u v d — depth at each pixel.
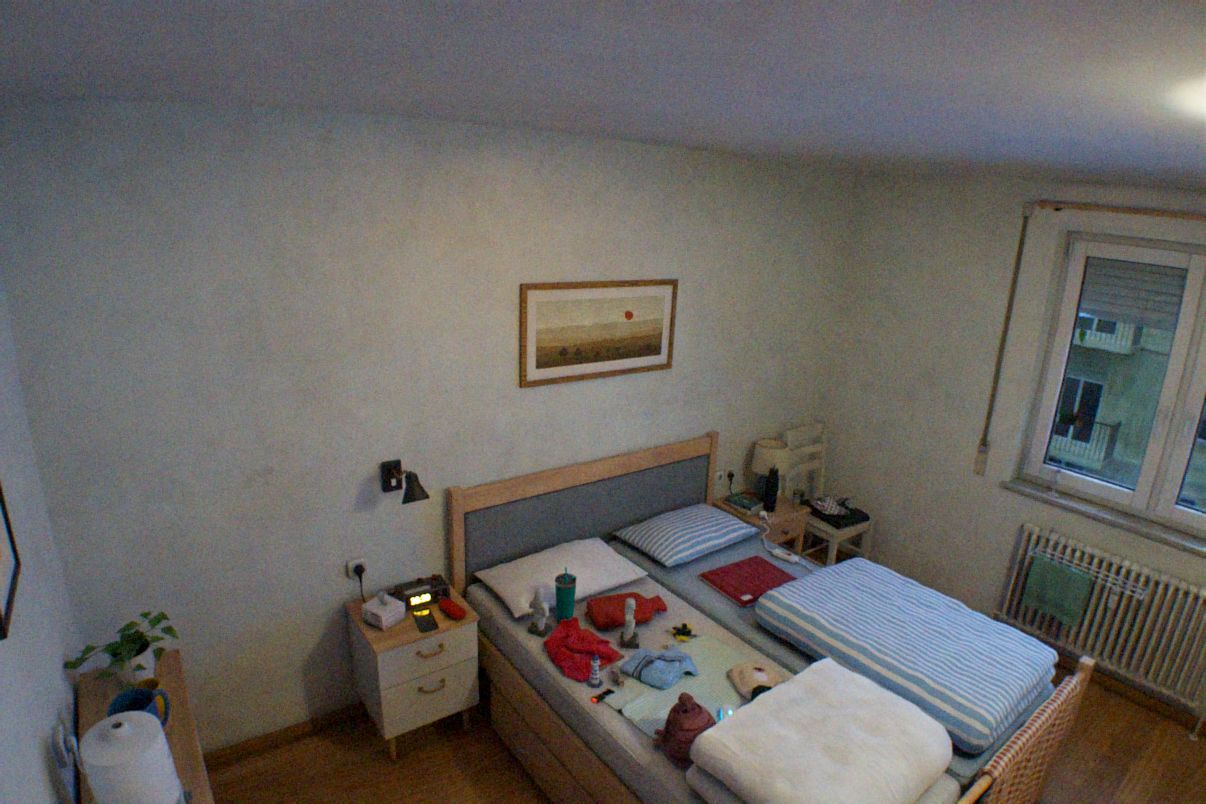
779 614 2.647
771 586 3.051
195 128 2.018
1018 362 3.424
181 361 2.181
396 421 2.705
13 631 1.304
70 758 1.567
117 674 1.853
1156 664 2.915
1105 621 3.101
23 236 1.812
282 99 1.995
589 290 3.080
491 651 2.786
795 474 4.490
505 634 2.723
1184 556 2.870
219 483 2.358
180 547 2.329
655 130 2.588
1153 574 2.888
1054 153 2.289
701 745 1.869
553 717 2.418
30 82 1.482
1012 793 2.025
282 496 2.509
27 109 1.725
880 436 4.174
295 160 2.226
